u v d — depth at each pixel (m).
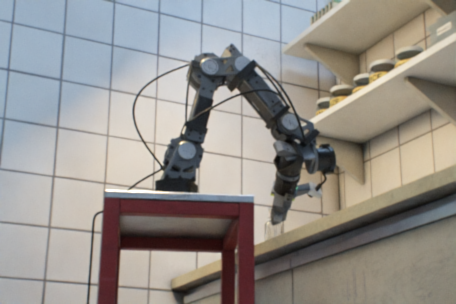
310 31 2.729
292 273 1.953
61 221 2.406
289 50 2.859
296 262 1.933
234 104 2.784
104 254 1.723
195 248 2.098
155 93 2.661
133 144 2.576
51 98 2.499
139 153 2.576
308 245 1.937
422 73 2.265
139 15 2.716
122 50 2.651
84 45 2.597
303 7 3.036
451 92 2.334
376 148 2.720
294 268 1.944
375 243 1.681
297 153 2.035
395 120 2.592
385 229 1.652
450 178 1.464
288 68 2.928
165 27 2.748
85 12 2.631
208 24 2.830
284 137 2.090
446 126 2.434
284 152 2.029
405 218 1.634
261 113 2.117
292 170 2.049
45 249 2.362
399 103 2.463
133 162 2.558
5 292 2.282
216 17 2.851
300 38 2.781
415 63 2.207
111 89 2.597
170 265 2.517
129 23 2.691
